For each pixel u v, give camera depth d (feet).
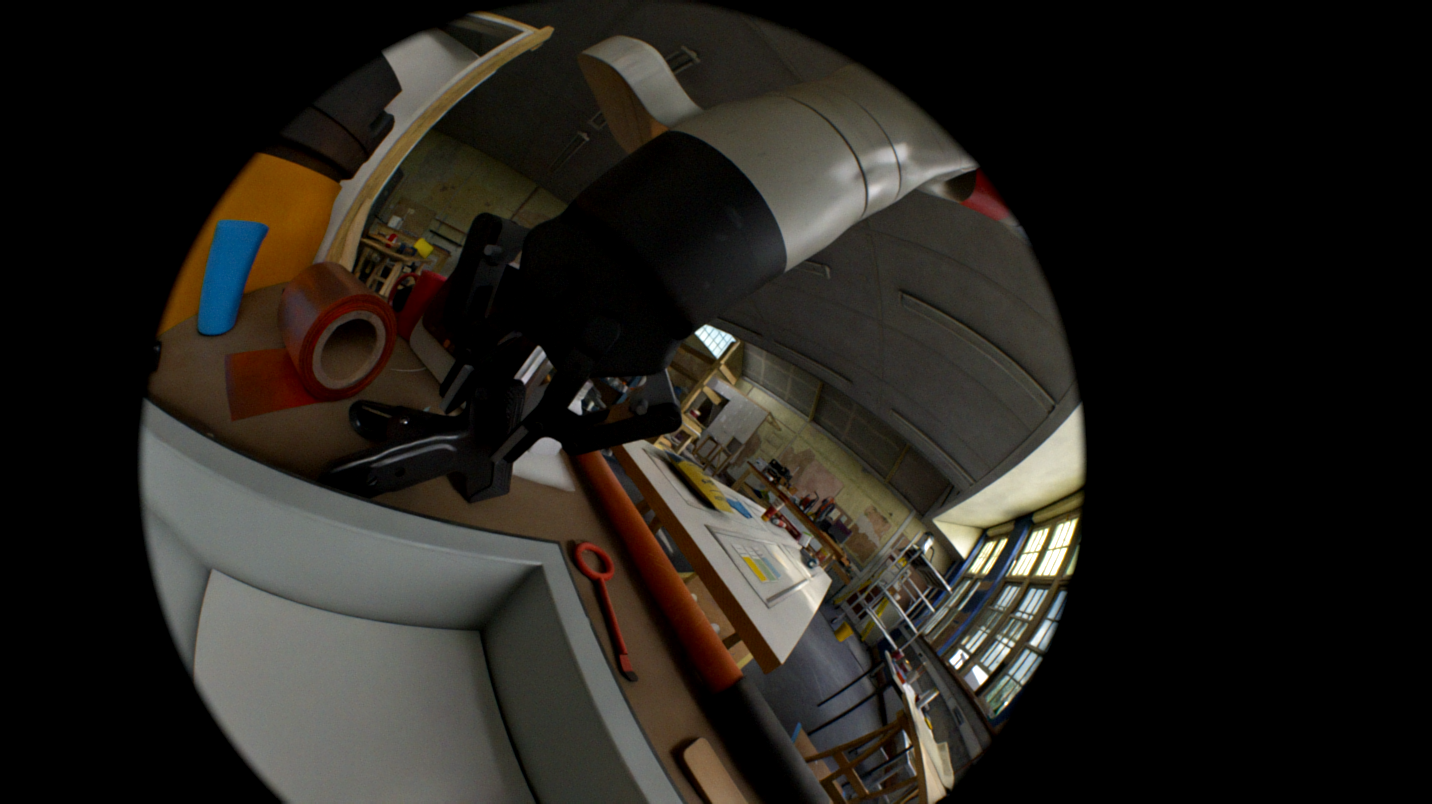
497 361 0.845
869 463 19.077
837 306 7.753
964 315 2.554
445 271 14.540
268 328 0.374
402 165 7.752
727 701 0.454
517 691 0.255
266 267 0.420
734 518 2.978
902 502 15.931
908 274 3.569
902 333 5.567
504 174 11.518
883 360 7.705
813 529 11.544
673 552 7.328
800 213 0.168
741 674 0.506
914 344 5.357
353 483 0.350
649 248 0.215
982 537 7.623
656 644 0.598
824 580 4.347
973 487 5.699
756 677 4.599
